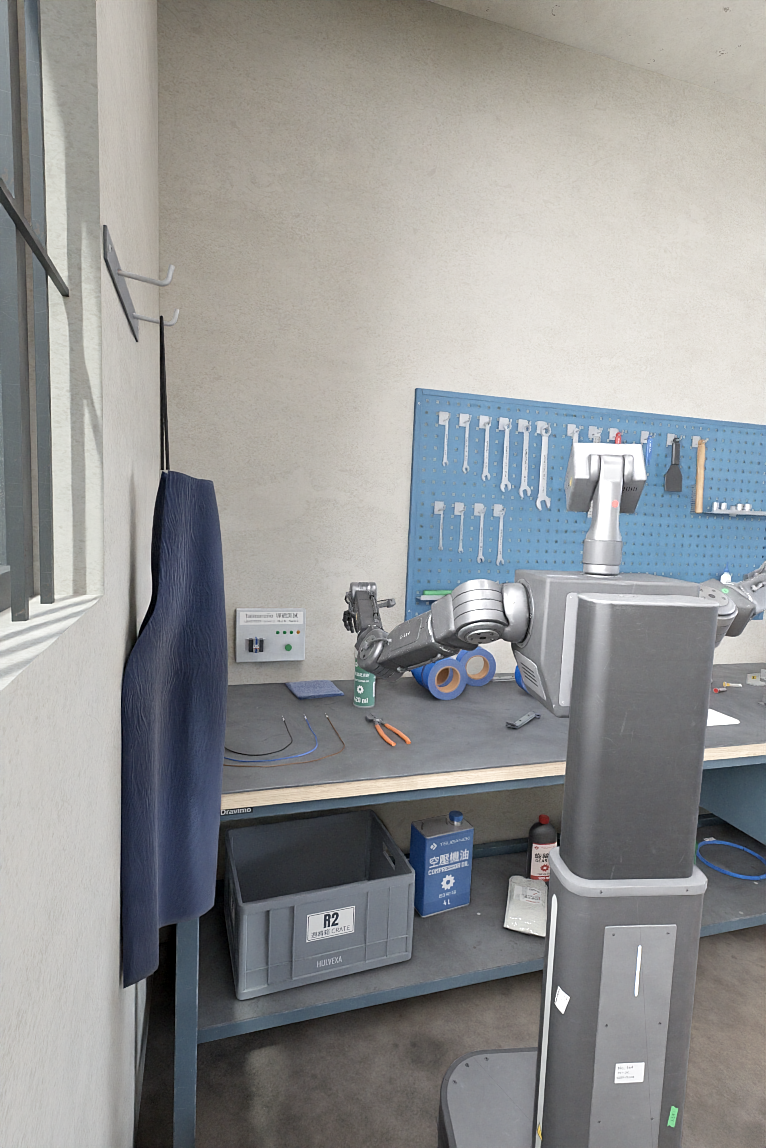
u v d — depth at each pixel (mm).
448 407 2020
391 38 1853
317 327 1884
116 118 866
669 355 2280
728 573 2458
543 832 2020
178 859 1146
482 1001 1776
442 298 1993
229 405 1832
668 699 886
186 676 1122
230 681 1928
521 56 1980
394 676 1277
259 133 1773
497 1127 1169
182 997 1257
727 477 2401
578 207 2100
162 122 1697
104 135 759
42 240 647
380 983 1601
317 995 1553
